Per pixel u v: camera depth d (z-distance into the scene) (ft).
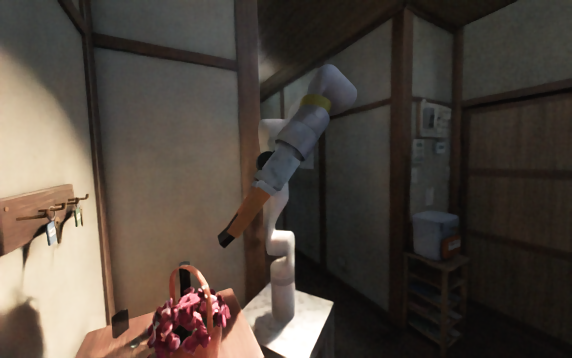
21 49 1.227
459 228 6.105
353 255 6.576
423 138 5.395
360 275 6.367
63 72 1.713
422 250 4.756
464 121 5.867
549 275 4.678
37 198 1.212
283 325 2.501
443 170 5.927
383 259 5.627
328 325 2.685
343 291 6.798
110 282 2.435
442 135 5.629
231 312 2.029
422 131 5.189
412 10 4.840
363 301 6.275
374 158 5.709
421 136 5.225
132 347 1.643
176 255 2.832
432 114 5.114
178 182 2.800
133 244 2.600
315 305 2.827
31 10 1.343
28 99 1.263
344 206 6.811
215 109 2.975
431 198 5.688
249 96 3.154
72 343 1.601
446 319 4.388
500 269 5.383
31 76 1.304
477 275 5.803
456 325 5.332
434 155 5.674
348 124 6.472
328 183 7.450
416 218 5.056
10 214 1.005
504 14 4.999
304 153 1.312
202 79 2.877
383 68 5.332
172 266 2.816
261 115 12.502
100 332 1.828
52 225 1.237
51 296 1.373
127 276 2.587
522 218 4.995
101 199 2.299
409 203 5.178
